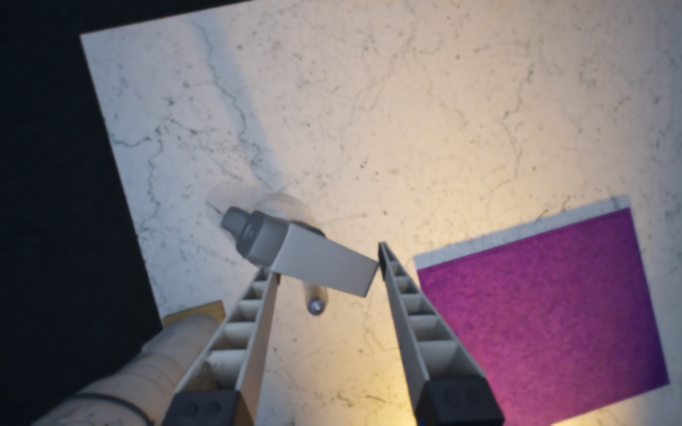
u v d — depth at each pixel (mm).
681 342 620
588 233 596
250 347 102
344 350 558
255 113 542
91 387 299
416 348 101
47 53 1261
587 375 597
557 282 591
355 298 559
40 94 1259
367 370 562
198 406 84
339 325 557
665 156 614
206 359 100
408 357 110
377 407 564
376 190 562
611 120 603
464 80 576
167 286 530
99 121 1280
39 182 1260
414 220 569
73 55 1270
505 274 581
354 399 560
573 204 597
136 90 524
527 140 588
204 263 535
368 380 562
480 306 577
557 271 590
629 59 606
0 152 1247
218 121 536
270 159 544
